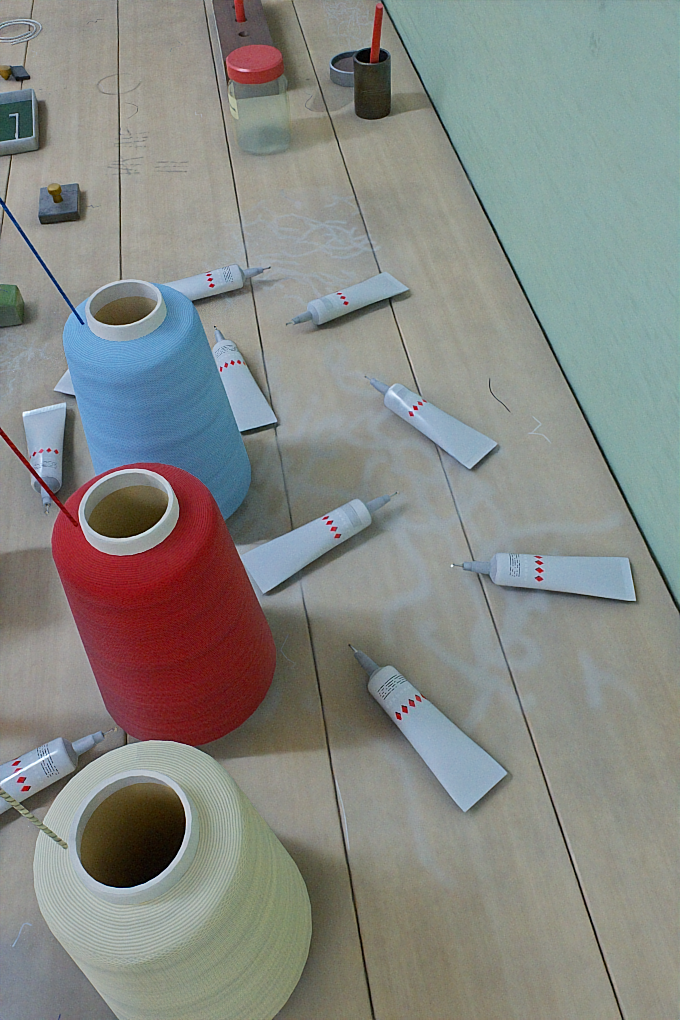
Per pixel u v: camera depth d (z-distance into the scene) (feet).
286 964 1.256
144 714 1.515
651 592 1.824
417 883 1.479
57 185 2.767
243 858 1.014
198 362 1.651
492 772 1.576
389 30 3.582
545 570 1.797
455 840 1.521
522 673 1.719
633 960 1.392
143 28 3.694
